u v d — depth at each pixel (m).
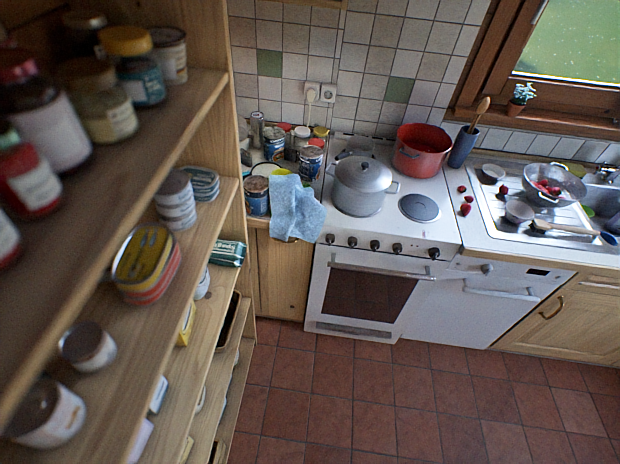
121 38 0.500
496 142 1.477
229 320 1.300
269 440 1.471
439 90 1.342
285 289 1.507
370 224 1.163
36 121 0.377
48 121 0.386
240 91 1.446
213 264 1.074
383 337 1.641
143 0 0.621
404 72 1.307
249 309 1.462
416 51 1.248
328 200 1.232
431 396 1.644
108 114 0.464
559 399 1.678
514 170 1.448
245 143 1.345
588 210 1.419
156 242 0.650
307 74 1.358
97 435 0.492
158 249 0.639
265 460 1.421
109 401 0.524
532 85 1.320
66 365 0.555
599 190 1.426
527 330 1.516
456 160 1.390
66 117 0.405
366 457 1.454
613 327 1.417
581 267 1.116
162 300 0.648
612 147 1.429
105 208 0.410
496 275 1.253
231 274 1.053
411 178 1.357
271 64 1.346
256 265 1.396
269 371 1.671
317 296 1.480
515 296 1.249
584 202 1.474
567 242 1.168
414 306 1.445
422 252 1.188
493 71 1.300
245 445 1.452
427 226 1.176
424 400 1.629
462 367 1.755
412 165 1.306
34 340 0.296
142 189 0.437
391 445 1.491
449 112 1.412
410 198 1.260
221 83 0.671
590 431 1.588
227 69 0.697
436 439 1.520
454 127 1.449
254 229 1.228
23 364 0.282
